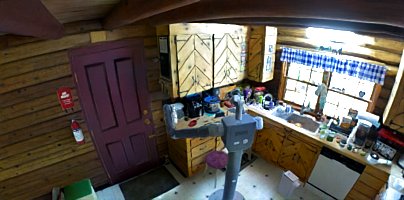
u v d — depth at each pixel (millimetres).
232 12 1001
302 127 2499
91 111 1938
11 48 1200
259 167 2750
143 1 631
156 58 2261
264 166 2759
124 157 2434
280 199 2103
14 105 1365
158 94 2457
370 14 430
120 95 2123
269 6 773
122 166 2460
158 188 2440
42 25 627
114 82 2007
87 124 1950
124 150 2407
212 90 2525
